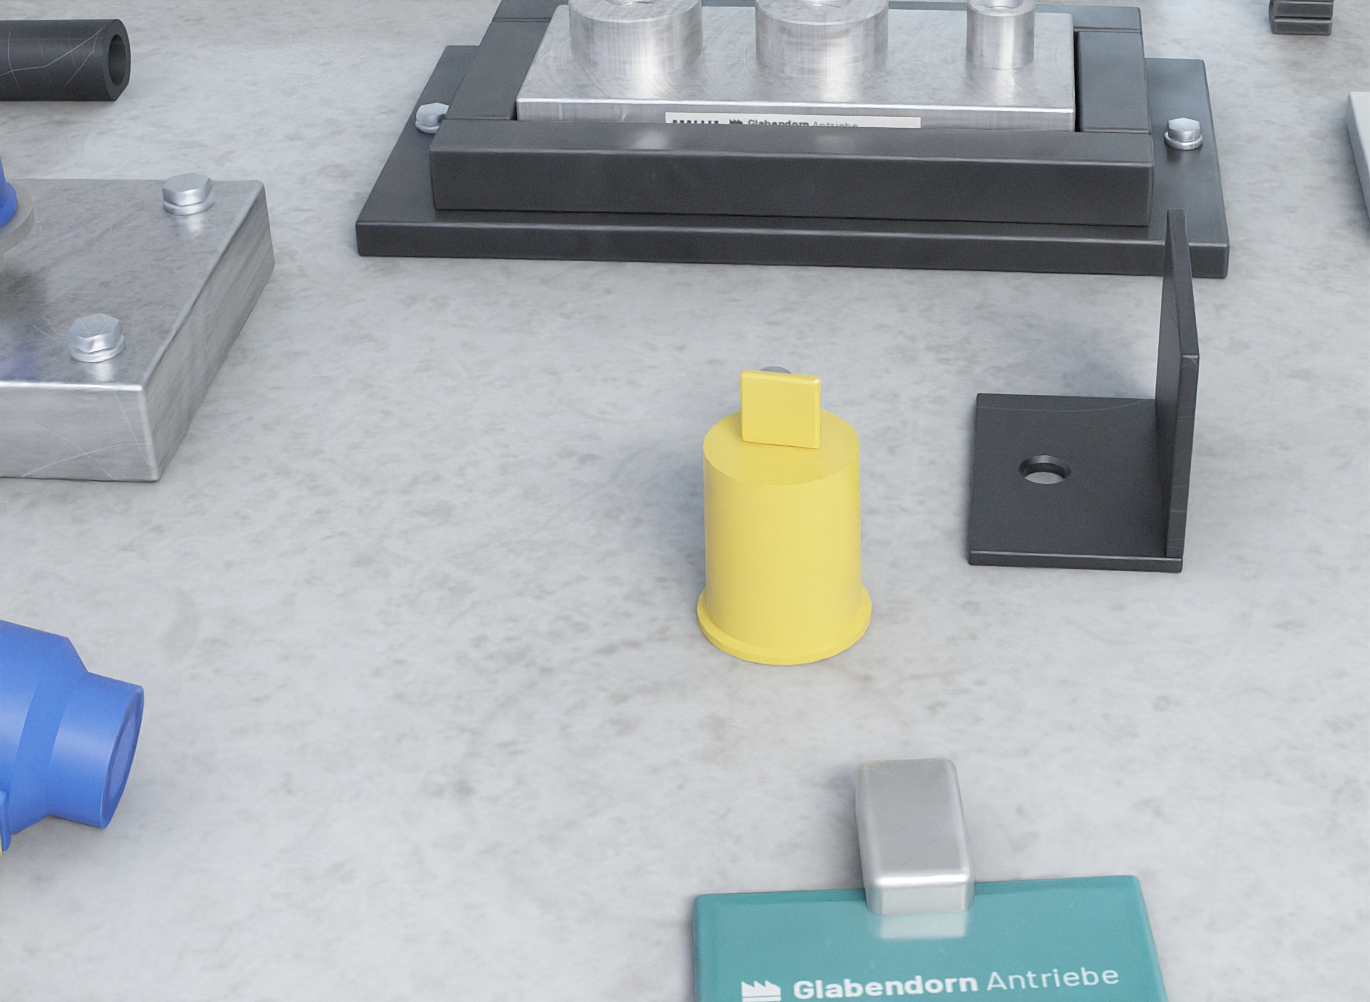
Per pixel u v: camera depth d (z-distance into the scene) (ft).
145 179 1.610
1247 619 1.280
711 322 1.557
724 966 1.064
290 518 1.389
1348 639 1.262
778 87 1.643
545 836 1.159
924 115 1.616
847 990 1.050
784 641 1.259
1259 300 1.559
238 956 1.097
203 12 2.023
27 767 1.123
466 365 1.524
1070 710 1.223
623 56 1.660
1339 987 1.055
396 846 1.156
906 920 1.084
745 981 1.056
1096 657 1.258
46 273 1.505
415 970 1.086
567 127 1.633
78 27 1.858
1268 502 1.369
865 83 1.644
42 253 1.527
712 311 1.569
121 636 1.301
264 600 1.324
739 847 1.148
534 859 1.145
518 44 1.753
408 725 1.231
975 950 1.067
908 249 1.597
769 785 1.184
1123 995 1.040
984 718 1.220
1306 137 1.756
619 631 1.291
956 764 1.192
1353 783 1.168
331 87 1.883
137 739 1.197
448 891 1.129
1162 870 1.123
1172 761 1.187
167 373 1.428
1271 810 1.154
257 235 1.591
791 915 1.090
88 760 1.131
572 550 1.354
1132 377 1.486
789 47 1.647
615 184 1.615
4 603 1.330
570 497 1.397
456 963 1.089
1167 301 1.357
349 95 1.869
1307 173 1.708
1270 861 1.125
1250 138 1.756
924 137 1.602
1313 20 1.902
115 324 1.415
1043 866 1.129
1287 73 1.850
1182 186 1.637
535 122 1.642
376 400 1.493
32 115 1.866
